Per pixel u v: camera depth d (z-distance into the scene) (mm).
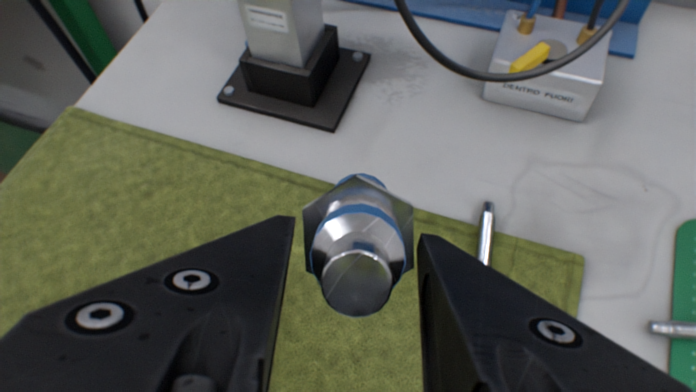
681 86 465
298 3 391
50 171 443
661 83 468
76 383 55
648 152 428
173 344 64
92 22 855
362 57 493
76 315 66
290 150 448
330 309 365
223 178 430
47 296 381
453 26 523
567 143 437
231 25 541
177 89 495
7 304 379
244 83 483
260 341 67
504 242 385
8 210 422
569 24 443
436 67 493
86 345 61
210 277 81
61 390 54
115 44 967
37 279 389
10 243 407
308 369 343
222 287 79
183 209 416
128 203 422
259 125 465
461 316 81
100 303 70
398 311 361
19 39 1081
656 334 341
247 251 92
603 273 373
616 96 462
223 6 558
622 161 424
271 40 421
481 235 376
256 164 436
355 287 83
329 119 454
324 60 454
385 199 108
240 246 94
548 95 434
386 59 502
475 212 406
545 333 79
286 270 104
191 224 408
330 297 83
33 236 409
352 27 530
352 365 343
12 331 62
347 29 528
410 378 336
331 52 465
